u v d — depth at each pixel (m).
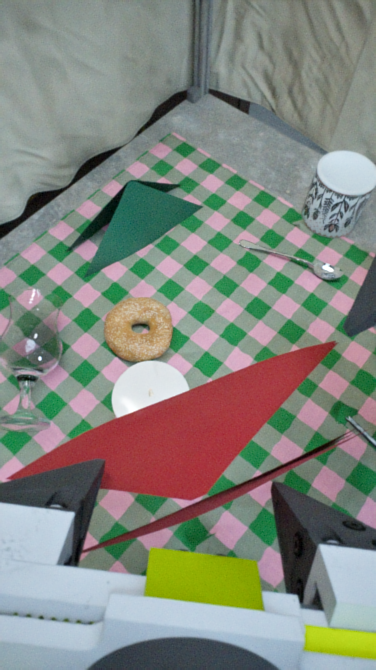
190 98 0.794
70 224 0.668
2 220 0.664
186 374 0.560
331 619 0.126
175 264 0.637
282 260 0.642
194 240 0.657
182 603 0.104
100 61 0.616
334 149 0.733
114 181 0.709
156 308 0.575
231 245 0.653
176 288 0.618
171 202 0.641
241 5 0.683
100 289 0.616
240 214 0.680
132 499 0.488
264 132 0.766
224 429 0.213
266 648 0.100
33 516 0.136
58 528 0.134
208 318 0.597
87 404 0.541
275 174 0.721
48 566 0.120
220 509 0.488
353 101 0.656
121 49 0.633
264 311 0.602
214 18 0.717
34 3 0.515
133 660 0.097
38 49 0.549
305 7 0.624
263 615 0.104
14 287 0.616
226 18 0.710
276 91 0.755
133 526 0.479
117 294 0.613
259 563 0.464
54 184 0.691
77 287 0.617
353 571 0.134
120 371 0.561
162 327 0.565
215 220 0.674
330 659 0.108
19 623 0.106
